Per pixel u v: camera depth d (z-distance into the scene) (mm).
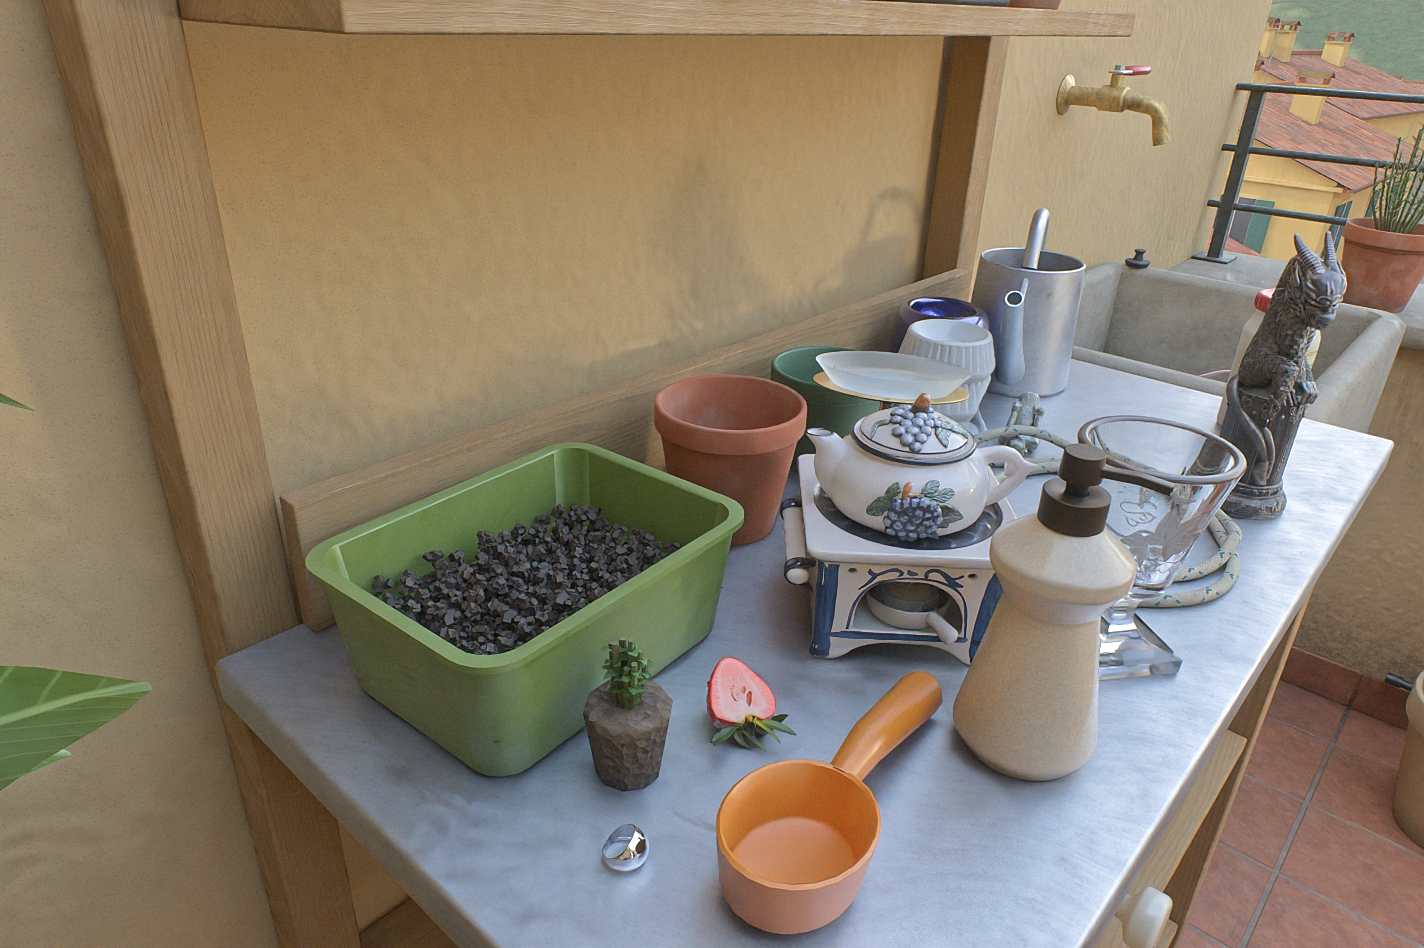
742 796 430
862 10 584
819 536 546
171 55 442
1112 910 438
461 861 431
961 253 1096
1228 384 744
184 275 477
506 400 729
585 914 408
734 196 850
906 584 589
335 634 580
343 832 745
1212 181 1929
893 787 481
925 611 574
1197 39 1602
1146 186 1646
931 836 453
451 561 572
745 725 503
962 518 543
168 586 577
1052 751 471
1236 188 1902
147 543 559
